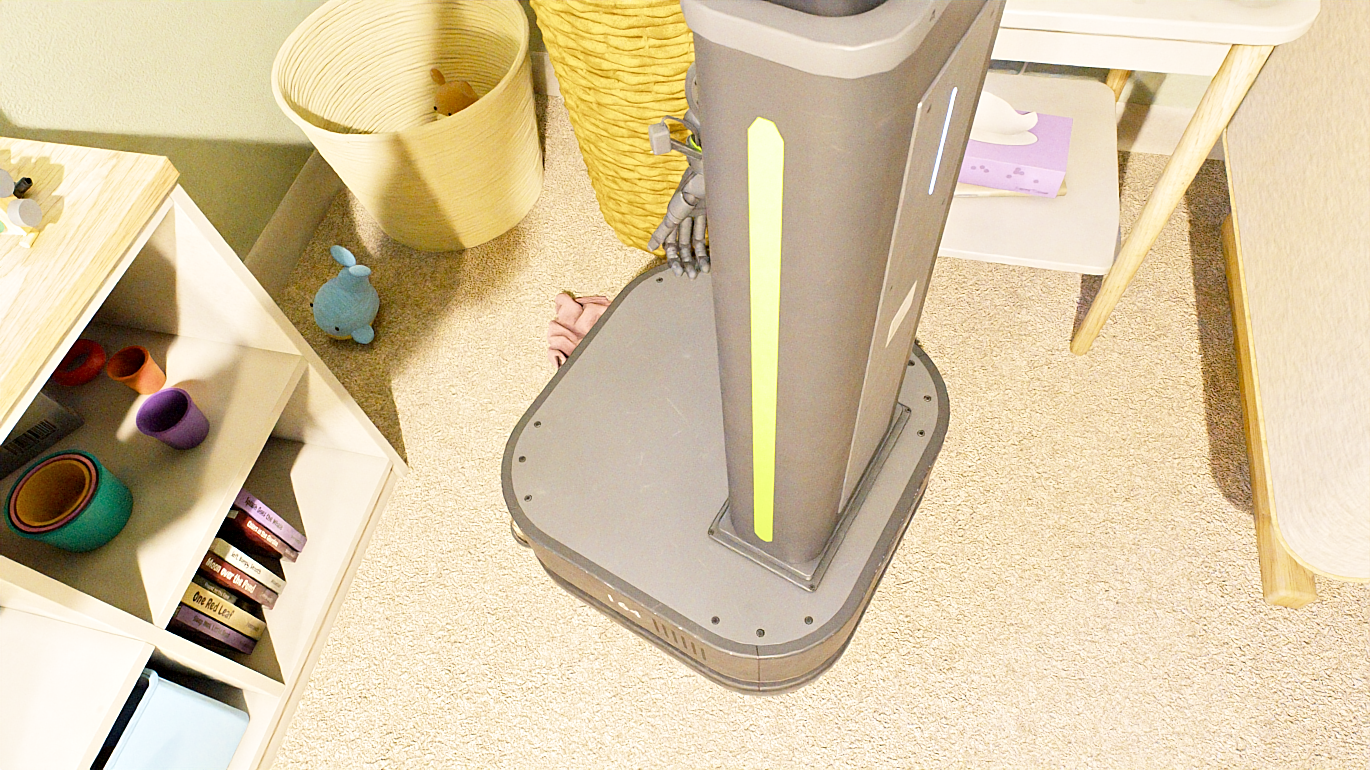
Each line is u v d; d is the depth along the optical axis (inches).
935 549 44.66
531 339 53.95
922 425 37.61
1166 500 45.05
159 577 33.16
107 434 36.91
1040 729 39.73
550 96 66.12
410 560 46.71
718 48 14.81
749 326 21.46
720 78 15.34
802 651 32.98
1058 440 47.37
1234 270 47.70
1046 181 45.66
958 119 19.91
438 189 52.37
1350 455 29.86
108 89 43.31
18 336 25.28
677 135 46.04
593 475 37.62
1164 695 40.07
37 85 39.68
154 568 33.38
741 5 14.13
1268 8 30.81
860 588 34.05
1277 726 39.00
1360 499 29.48
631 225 54.89
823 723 40.63
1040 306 52.16
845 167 15.70
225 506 34.92
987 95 45.81
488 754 41.11
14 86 38.64
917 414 37.92
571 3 40.03
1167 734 39.19
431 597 45.50
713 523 35.67
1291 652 40.61
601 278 56.11
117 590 33.02
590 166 53.43
